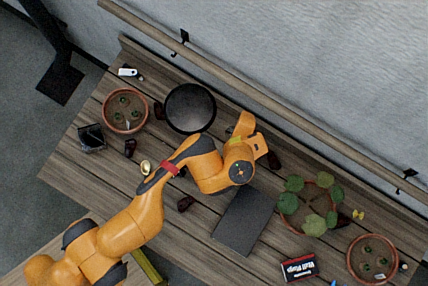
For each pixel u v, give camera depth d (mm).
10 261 3273
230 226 2447
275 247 2467
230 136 2316
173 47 2013
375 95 1569
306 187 2372
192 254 2457
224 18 1683
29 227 3299
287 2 1375
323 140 1984
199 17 1789
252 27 1627
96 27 2633
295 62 1678
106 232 1942
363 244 2356
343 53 1450
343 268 2461
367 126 1815
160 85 2547
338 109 1825
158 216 1975
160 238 2463
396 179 1966
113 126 2411
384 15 1187
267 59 1783
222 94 2444
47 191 3326
